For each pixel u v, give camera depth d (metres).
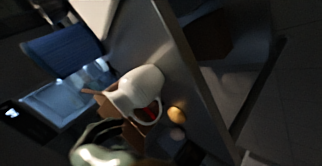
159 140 2.154
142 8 0.220
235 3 0.631
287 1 0.659
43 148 1.897
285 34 0.743
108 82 2.086
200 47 0.788
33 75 1.805
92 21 0.342
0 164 1.683
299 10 0.652
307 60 0.754
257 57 0.722
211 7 0.721
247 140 1.708
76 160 0.109
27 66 1.770
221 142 0.351
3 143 1.689
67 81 1.954
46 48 0.440
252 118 1.372
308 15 0.643
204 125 0.357
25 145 1.800
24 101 1.342
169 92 0.380
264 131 1.374
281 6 0.684
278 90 0.981
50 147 1.979
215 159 3.273
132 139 0.462
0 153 1.679
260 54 0.701
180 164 3.550
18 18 1.511
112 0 0.211
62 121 1.833
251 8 0.600
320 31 0.650
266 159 1.684
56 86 1.883
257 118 1.321
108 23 0.296
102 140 0.170
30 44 0.433
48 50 0.441
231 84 1.270
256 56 0.722
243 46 0.737
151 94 0.295
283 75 0.889
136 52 0.358
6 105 1.270
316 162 1.178
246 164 1.751
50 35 0.465
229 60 0.862
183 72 0.260
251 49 0.717
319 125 0.948
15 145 1.748
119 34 0.359
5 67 1.666
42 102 1.792
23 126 1.339
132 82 0.278
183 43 0.233
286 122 1.117
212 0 0.694
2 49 1.647
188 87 0.285
